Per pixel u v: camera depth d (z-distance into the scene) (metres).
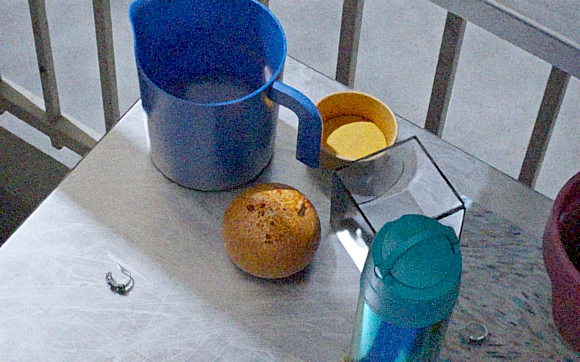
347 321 1.132
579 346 1.105
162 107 1.109
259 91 1.095
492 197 1.204
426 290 0.957
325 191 1.201
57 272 1.147
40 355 1.104
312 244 1.130
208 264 1.157
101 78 1.703
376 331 1.004
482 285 1.151
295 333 1.124
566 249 1.116
